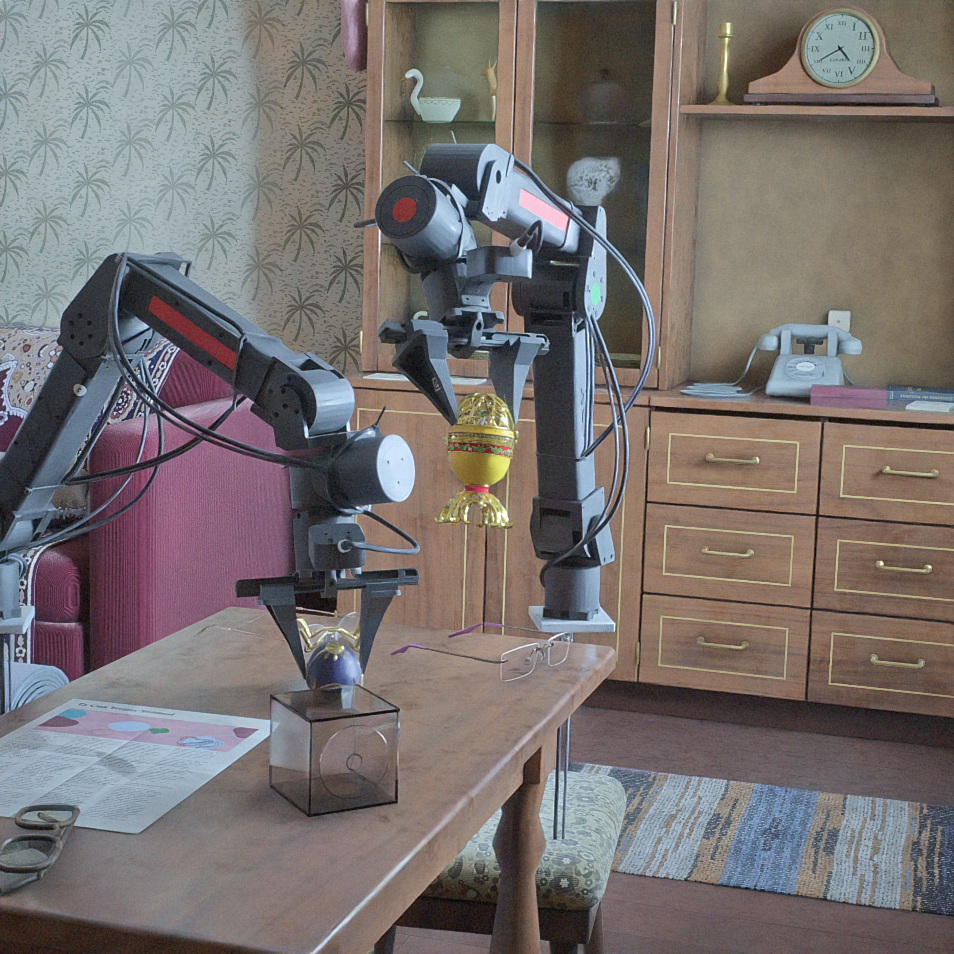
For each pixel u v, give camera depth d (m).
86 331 1.700
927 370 4.073
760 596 3.837
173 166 4.605
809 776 3.591
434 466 4.028
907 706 3.772
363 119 4.426
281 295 4.562
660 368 3.967
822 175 4.085
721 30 3.951
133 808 1.324
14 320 4.815
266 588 1.585
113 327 1.578
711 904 2.910
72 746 1.468
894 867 3.090
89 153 4.674
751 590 3.841
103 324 1.688
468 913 2.063
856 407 3.736
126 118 4.627
